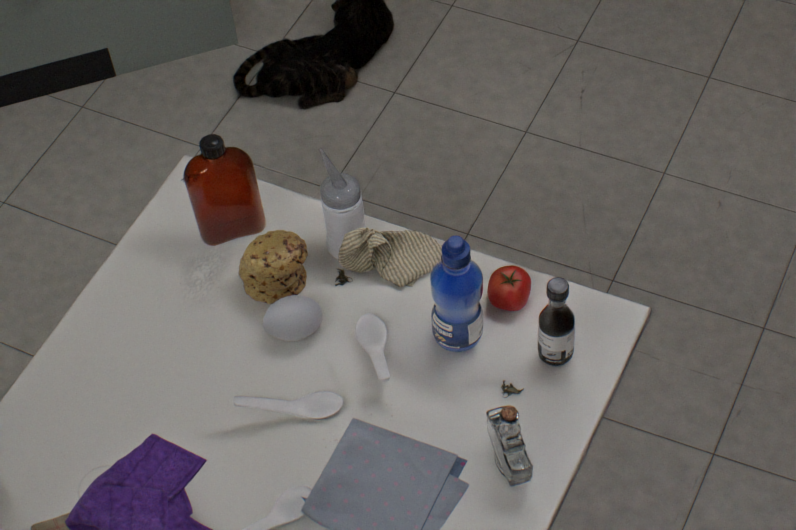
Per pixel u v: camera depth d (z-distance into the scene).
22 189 3.085
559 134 3.143
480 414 1.872
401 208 3.020
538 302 1.989
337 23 3.270
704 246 2.926
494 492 1.794
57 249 2.973
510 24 3.377
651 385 2.709
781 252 2.908
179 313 1.995
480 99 3.220
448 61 3.303
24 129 3.203
